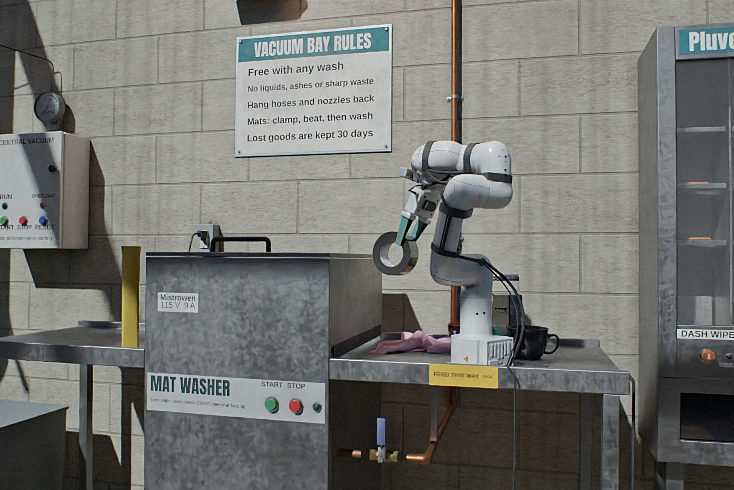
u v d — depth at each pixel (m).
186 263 1.650
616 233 2.086
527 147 2.162
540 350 1.681
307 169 2.357
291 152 2.367
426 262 2.240
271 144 2.387
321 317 1.556
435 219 2.235
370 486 1.975
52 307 2.622
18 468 2.166
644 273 1.962
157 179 2.512
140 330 2.287
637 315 2.064
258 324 1.597
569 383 1.410
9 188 2.479
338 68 2.329
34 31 2.677
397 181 2.272
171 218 2.492
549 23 2.153
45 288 2.633
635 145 2.077
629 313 2.071
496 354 1.510
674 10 2.054
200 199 2.463
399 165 2.271
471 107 2.212
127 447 2.521
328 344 1.551
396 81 2.280
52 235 2.423
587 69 2.119
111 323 2.367
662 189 1.760
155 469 1.661
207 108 2.464
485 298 1.548
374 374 1.520
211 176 2.453
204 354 1.632
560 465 2.113
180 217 2.483
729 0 2.014
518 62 2.176
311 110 2.351
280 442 1.576
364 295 1.895
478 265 1.540
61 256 2.616
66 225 2.454
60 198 2.421
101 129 2.581
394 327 2.263
